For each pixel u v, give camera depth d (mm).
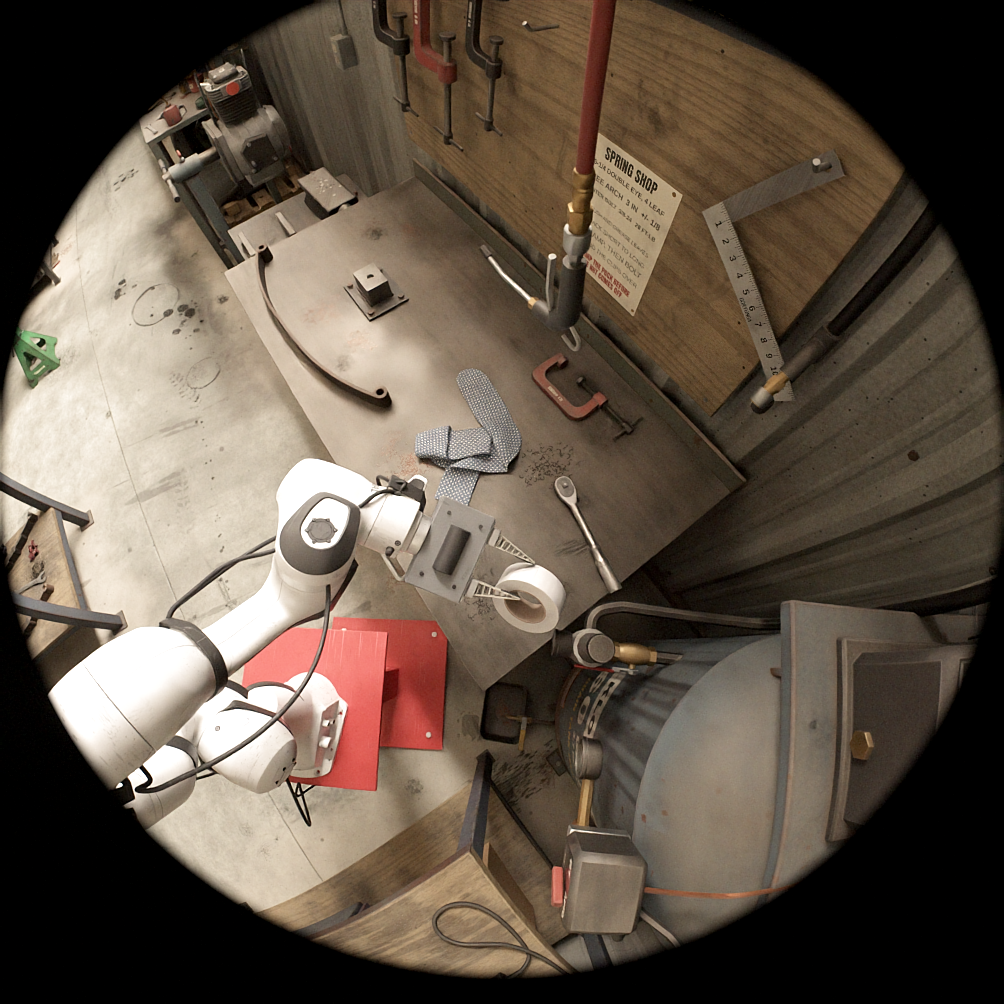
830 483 749
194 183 1553
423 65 829
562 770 1457
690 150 552
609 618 1663
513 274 1172
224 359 2118
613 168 683
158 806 432
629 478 955
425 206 1279
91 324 2243
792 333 653
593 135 313
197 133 2384
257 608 535
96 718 297
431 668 1589
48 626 1401
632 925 382
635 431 997
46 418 2016
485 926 622
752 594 1190
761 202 493
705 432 979
